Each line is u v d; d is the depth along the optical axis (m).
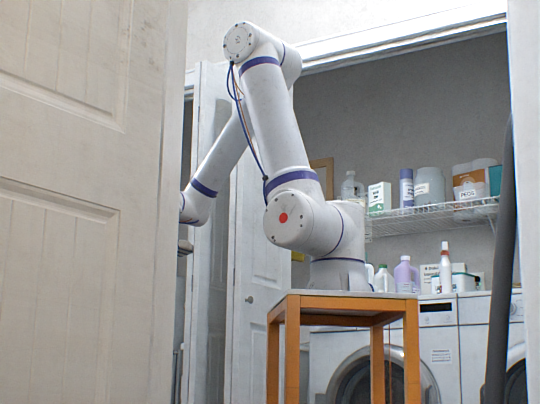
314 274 2.534
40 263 1.651
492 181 3.947
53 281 1.666
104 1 1.882
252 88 2.615
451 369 3.545
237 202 3.606
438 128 4.680
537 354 1.423
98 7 1.864
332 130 5.024
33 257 1.636
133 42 1.929
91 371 1.711
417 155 4.708
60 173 1.710
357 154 4.903
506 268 1.690
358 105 4.971
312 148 5.067
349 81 5.039
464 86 4.656
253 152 2.521
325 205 2.464
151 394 1.876
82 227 1.743
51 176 1.691
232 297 3.514
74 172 1.739
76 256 1.720
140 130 1.908
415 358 2.348
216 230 3.844
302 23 4.062
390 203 4.275
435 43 3.779
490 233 4.401
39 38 1.721
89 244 1.752
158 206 1.981
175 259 2.021
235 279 3.525
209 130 3.883
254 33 2.645
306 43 4.002
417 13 3.755
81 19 1.820
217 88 3.977
